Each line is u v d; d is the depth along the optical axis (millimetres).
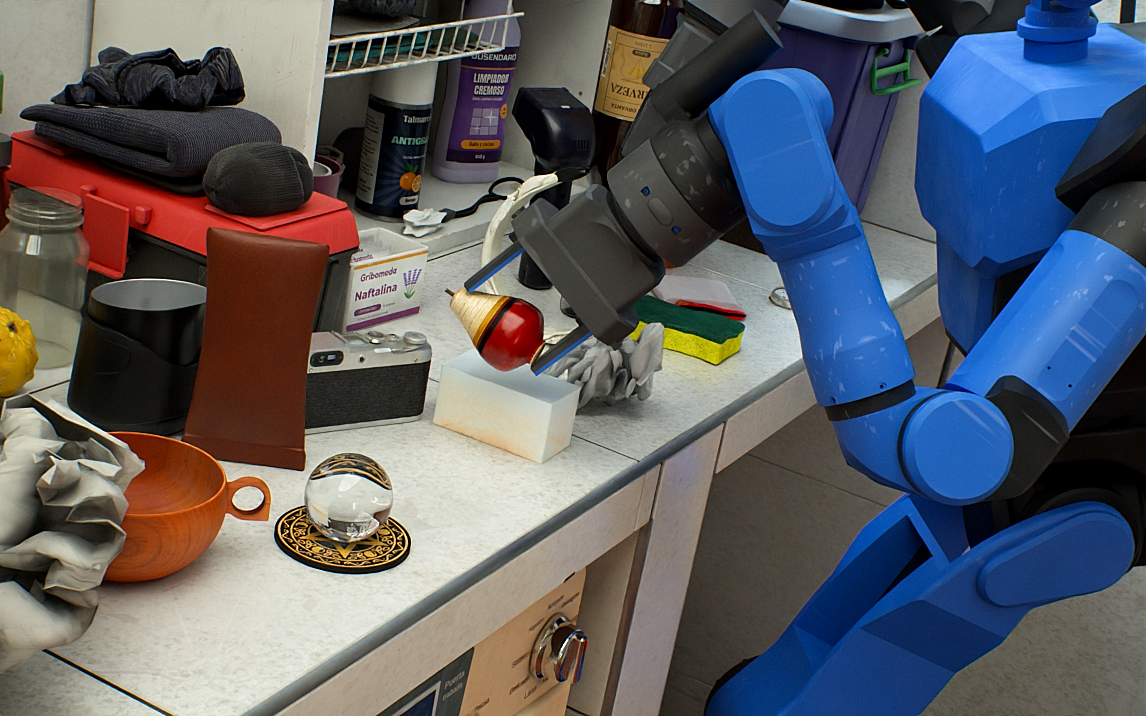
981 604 1544
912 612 1551
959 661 1591
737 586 2404
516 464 1317
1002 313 1251
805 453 2305
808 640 1664
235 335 1191
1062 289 1214
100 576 861
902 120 2136
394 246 1586
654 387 1520
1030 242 1369
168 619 1026
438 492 1248
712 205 1197
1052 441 1192
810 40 1907
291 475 1232
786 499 2335
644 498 1379
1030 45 1434
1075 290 1210
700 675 2468
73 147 1389
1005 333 1222
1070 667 2191
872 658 1589
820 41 1902
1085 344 1205
